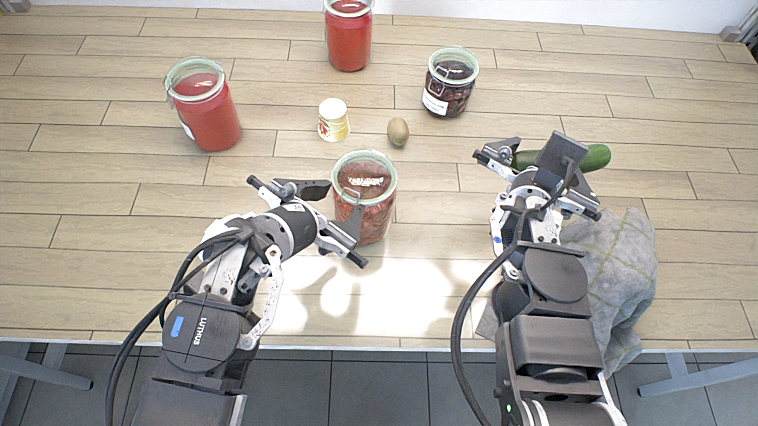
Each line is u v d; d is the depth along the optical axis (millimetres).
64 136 787
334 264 687
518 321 367
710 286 696
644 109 887
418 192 761
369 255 697
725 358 1394
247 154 785
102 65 880
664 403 1318
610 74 934
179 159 773
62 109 819
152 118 817
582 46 975
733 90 930
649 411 1305
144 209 720
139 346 1335
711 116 887
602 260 537
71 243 684
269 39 938
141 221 709
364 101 860
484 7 979
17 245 678
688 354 1396
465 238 720
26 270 658
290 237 435
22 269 659
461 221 736
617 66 948
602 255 540
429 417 1275
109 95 841
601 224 570
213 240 368
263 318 366
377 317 648
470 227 731
